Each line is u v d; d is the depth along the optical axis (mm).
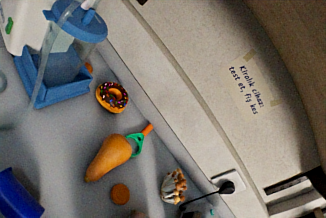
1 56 193
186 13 341
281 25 194
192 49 373
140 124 458
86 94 347
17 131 185
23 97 214
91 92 363
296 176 379
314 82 192
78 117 301
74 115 295
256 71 333
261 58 318
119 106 375
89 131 308
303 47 170
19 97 207
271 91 336
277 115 349
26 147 188
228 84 372
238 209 430
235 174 377
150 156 422
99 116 350
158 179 399
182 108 374
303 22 133
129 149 295
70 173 232
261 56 316
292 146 358
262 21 255
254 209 407
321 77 162
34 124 215
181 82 351
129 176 332
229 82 369
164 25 373
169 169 457
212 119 375
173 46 387
